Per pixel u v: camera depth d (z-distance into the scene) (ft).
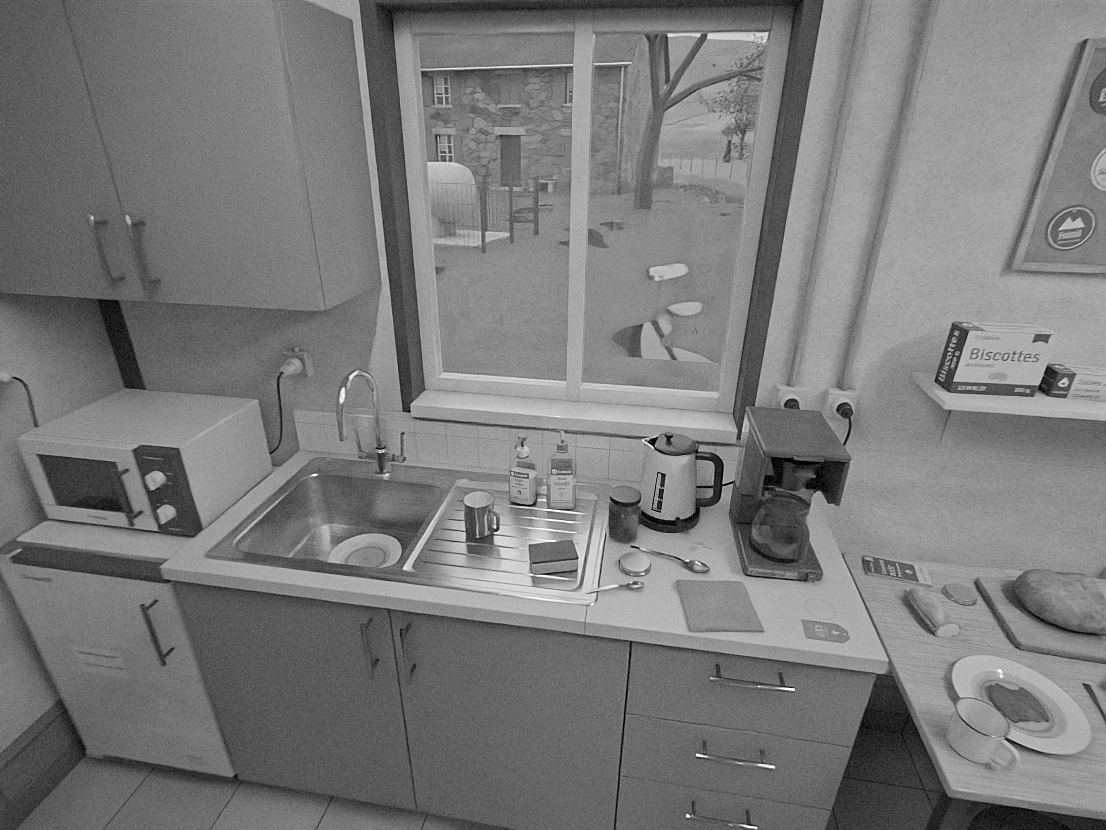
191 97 3.883
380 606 4.253
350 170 4.621
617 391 5.718
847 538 5.641
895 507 5.428
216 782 5.907
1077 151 4.069
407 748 4.996
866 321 4.790
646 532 4.945
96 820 5.559
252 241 4.235
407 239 5.323
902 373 4.916
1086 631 4.516
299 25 3.843
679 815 4.789
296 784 5.479
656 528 4.948
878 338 4.830
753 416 4.531
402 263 5.258
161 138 4.029
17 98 4.073
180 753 5.649
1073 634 4.570
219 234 4.253
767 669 4.007
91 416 5.295
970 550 5.488
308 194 4.095
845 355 4.930
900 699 6.351
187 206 4.203
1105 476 5.003
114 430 5.046
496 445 5.780
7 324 5.067
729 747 4.375
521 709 4.564
